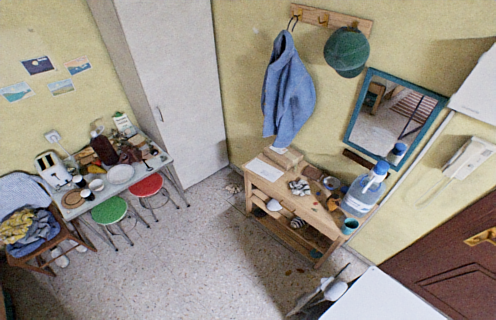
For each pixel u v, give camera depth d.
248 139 2.063
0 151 1.450
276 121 1.411
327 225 1.330
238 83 1.695
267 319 1.613
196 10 1.331
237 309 1.667
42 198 1.684
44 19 1.218
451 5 0.662
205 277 1.843
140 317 1.608
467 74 0.733
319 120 1.381
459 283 1.287
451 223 1.098
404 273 1.623
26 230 1.459
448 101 0.827
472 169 0.878
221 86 1.865
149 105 1.556
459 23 0.673
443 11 0.682
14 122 1.411
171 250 2.002
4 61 1.215
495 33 0.635
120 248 1.998
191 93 1.718
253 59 1.445
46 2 1.185
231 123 2.101
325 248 1.635
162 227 2.157
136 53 1.271
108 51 1.527
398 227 1.410
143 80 1.407
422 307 0.939
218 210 2.289
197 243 2.053
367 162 1.290
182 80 1.597
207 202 2.352
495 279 1.113
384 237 1.560
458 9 0.657
